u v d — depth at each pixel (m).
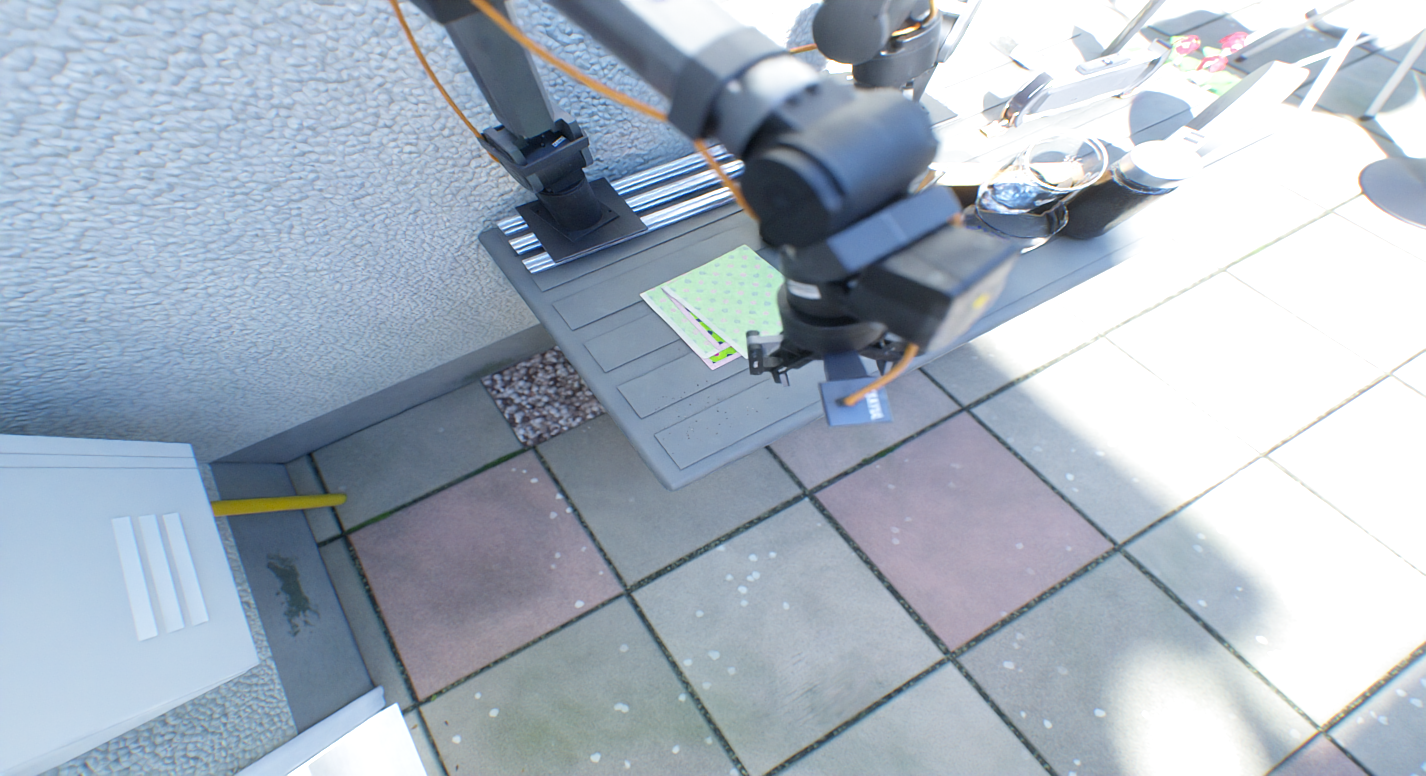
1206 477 0.997
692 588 0.932
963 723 0.829
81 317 0.516
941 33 0.551
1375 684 0.841
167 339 0.597
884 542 0.959
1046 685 0.850
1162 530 0.955
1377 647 0.862
